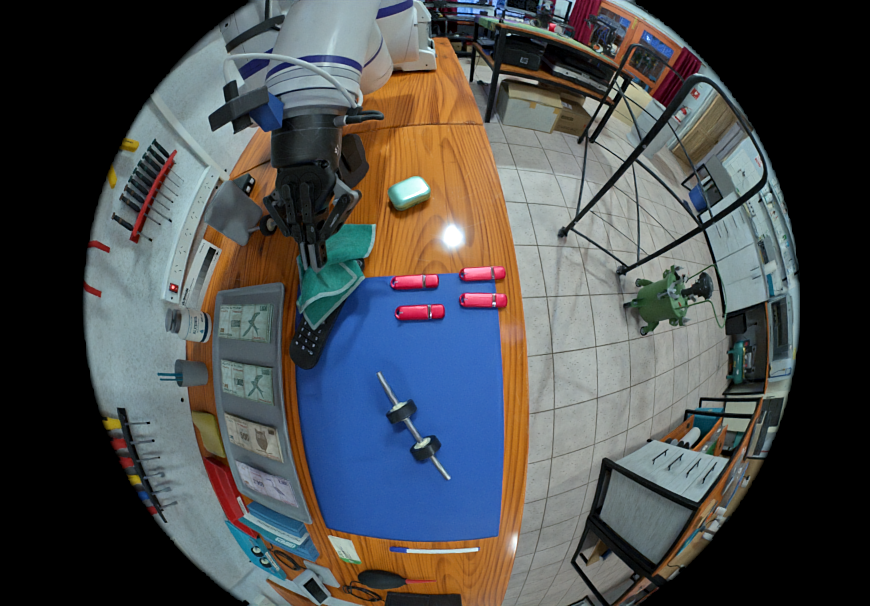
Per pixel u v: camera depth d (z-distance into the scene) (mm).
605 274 1134
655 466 569
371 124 385
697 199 1264
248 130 383
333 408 267
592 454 912
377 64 156
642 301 964
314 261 224
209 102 155
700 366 983
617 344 1046
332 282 261
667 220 1268
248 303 297
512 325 295
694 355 1008
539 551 742
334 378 276
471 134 373
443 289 302
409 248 317
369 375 278
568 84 874
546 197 1236
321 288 236
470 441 261
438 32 1435
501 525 227
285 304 299
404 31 178
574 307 1091
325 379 276
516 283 307
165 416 152
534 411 982
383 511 232
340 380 276
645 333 1007
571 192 1256
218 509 166
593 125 1505
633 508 494
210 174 282
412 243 318
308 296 229
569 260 1147
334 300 274
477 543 218
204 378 254
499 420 267
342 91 106
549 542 760
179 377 203
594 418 961
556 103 1094
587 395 991
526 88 1072
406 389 275
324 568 175
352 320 293
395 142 367
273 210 188
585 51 519
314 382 274
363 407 269
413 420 267
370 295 300
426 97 411
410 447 258
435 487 245
